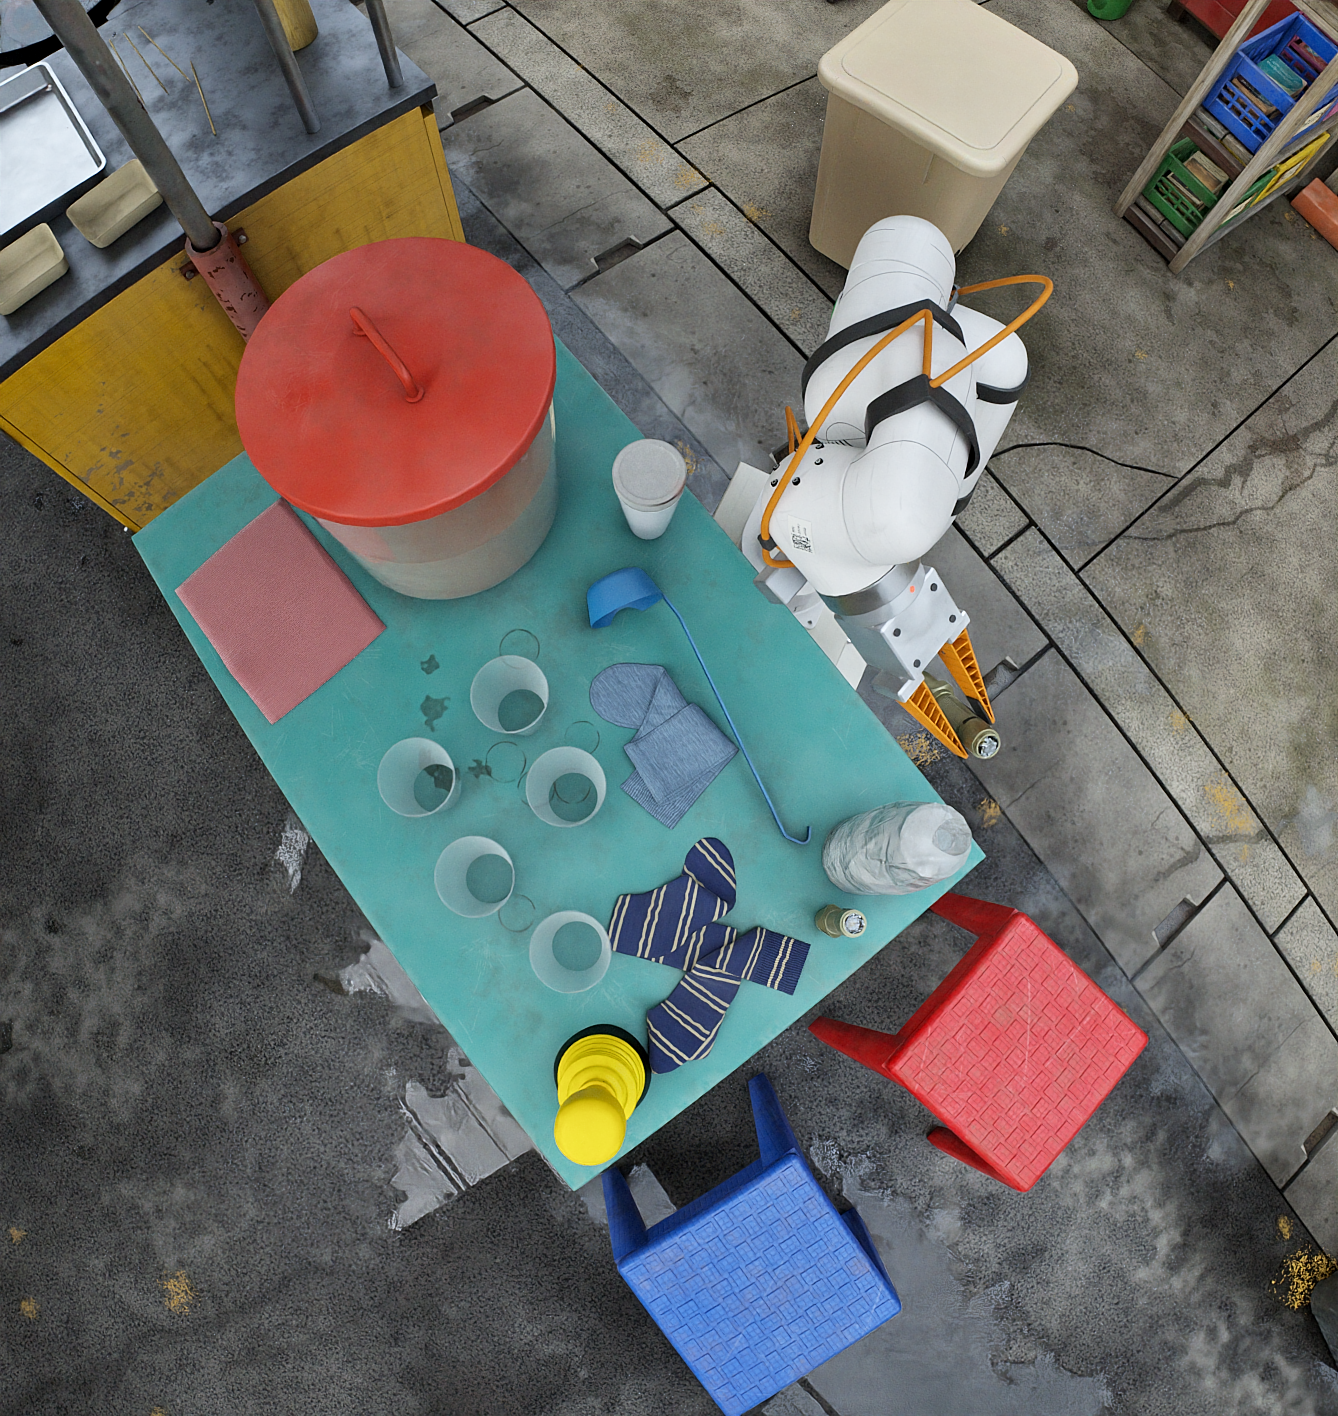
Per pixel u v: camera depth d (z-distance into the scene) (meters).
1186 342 1.987
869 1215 1.565
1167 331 1.990
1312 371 1.996
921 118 1.452
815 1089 1.613
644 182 2.008
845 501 0.556
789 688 1.004
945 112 1.454
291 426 0.750
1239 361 1.986
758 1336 1.129
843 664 1.767
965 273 1.990
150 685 1.718
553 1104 0.904
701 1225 1.163
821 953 0.947
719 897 0.952
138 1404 1.420
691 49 2.116
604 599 0.944
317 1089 1.575
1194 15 2.183
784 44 2.134
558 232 1.967
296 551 1.014
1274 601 1.853
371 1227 1.525
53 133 1.047
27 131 1.047
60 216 1.020
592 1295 1.516
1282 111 1.541
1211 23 2.145
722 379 1.900
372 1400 1.450
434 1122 1.573
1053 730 1.770
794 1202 1.174
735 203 2.005
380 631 0.998
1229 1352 1.511
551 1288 1.516
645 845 0.963
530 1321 1.500
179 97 1.067
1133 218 2.026
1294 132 1.535
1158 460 1.911
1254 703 1.801
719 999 0.924
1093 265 2.019
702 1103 1.601
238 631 0.992
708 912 0.936
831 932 0.895
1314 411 1.970
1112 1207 1.575
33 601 1.744
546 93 2.064
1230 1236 1.563
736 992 0.927
